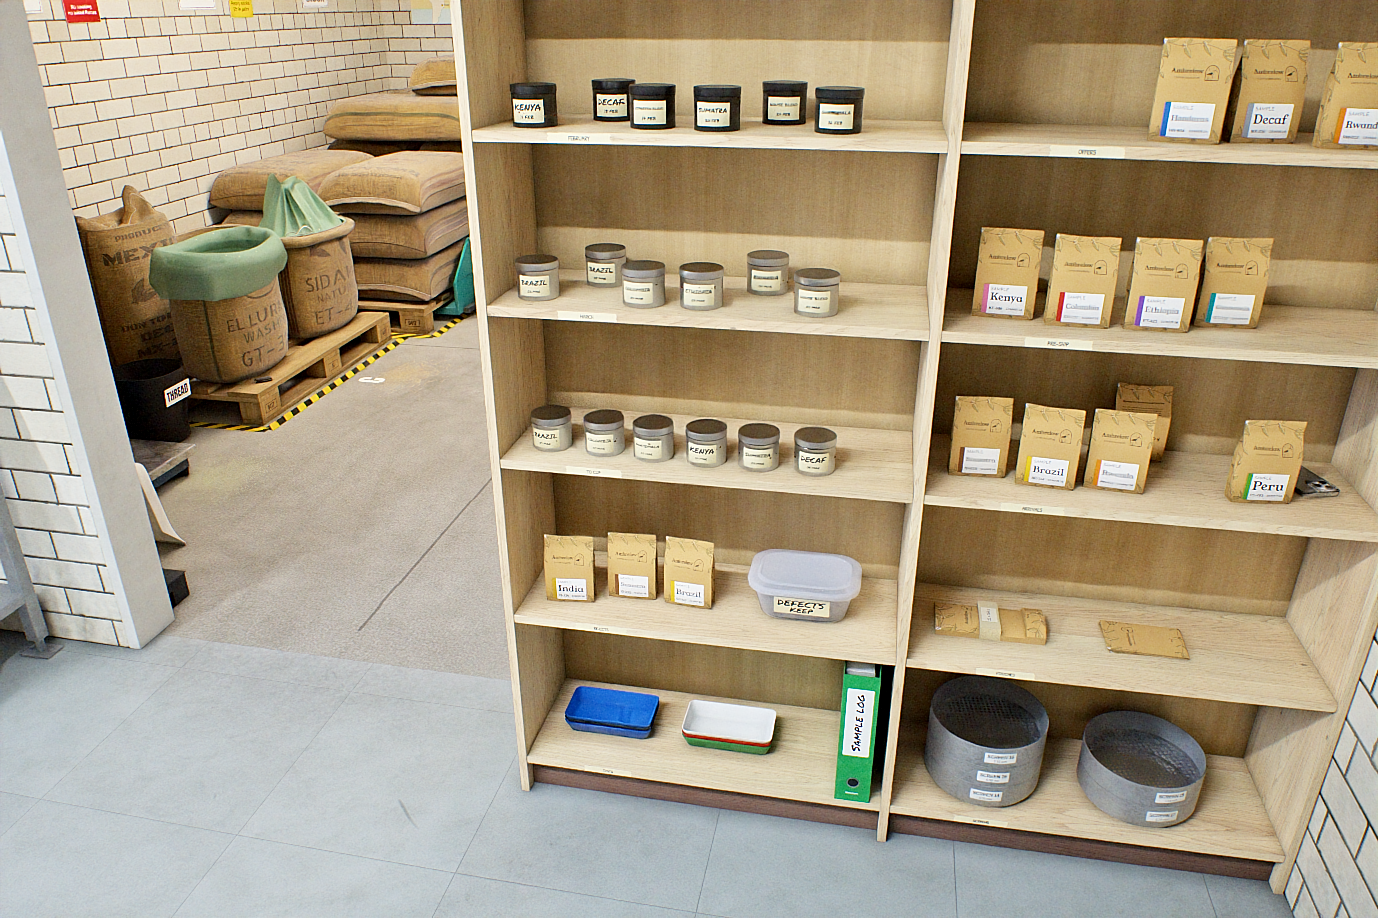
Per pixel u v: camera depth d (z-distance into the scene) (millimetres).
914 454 1846
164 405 3890
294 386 4527
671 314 1712
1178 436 1905
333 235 4674
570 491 2221
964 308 1745
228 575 3068
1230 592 2014
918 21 1700
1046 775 2124
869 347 1953
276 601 2934
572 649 2401
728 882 1992
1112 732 2158
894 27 1711
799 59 1763
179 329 4099
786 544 2169
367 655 2691
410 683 2580
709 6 1755
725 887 1981
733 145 1568
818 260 1903
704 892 1969
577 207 1952
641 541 2044
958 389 1953
